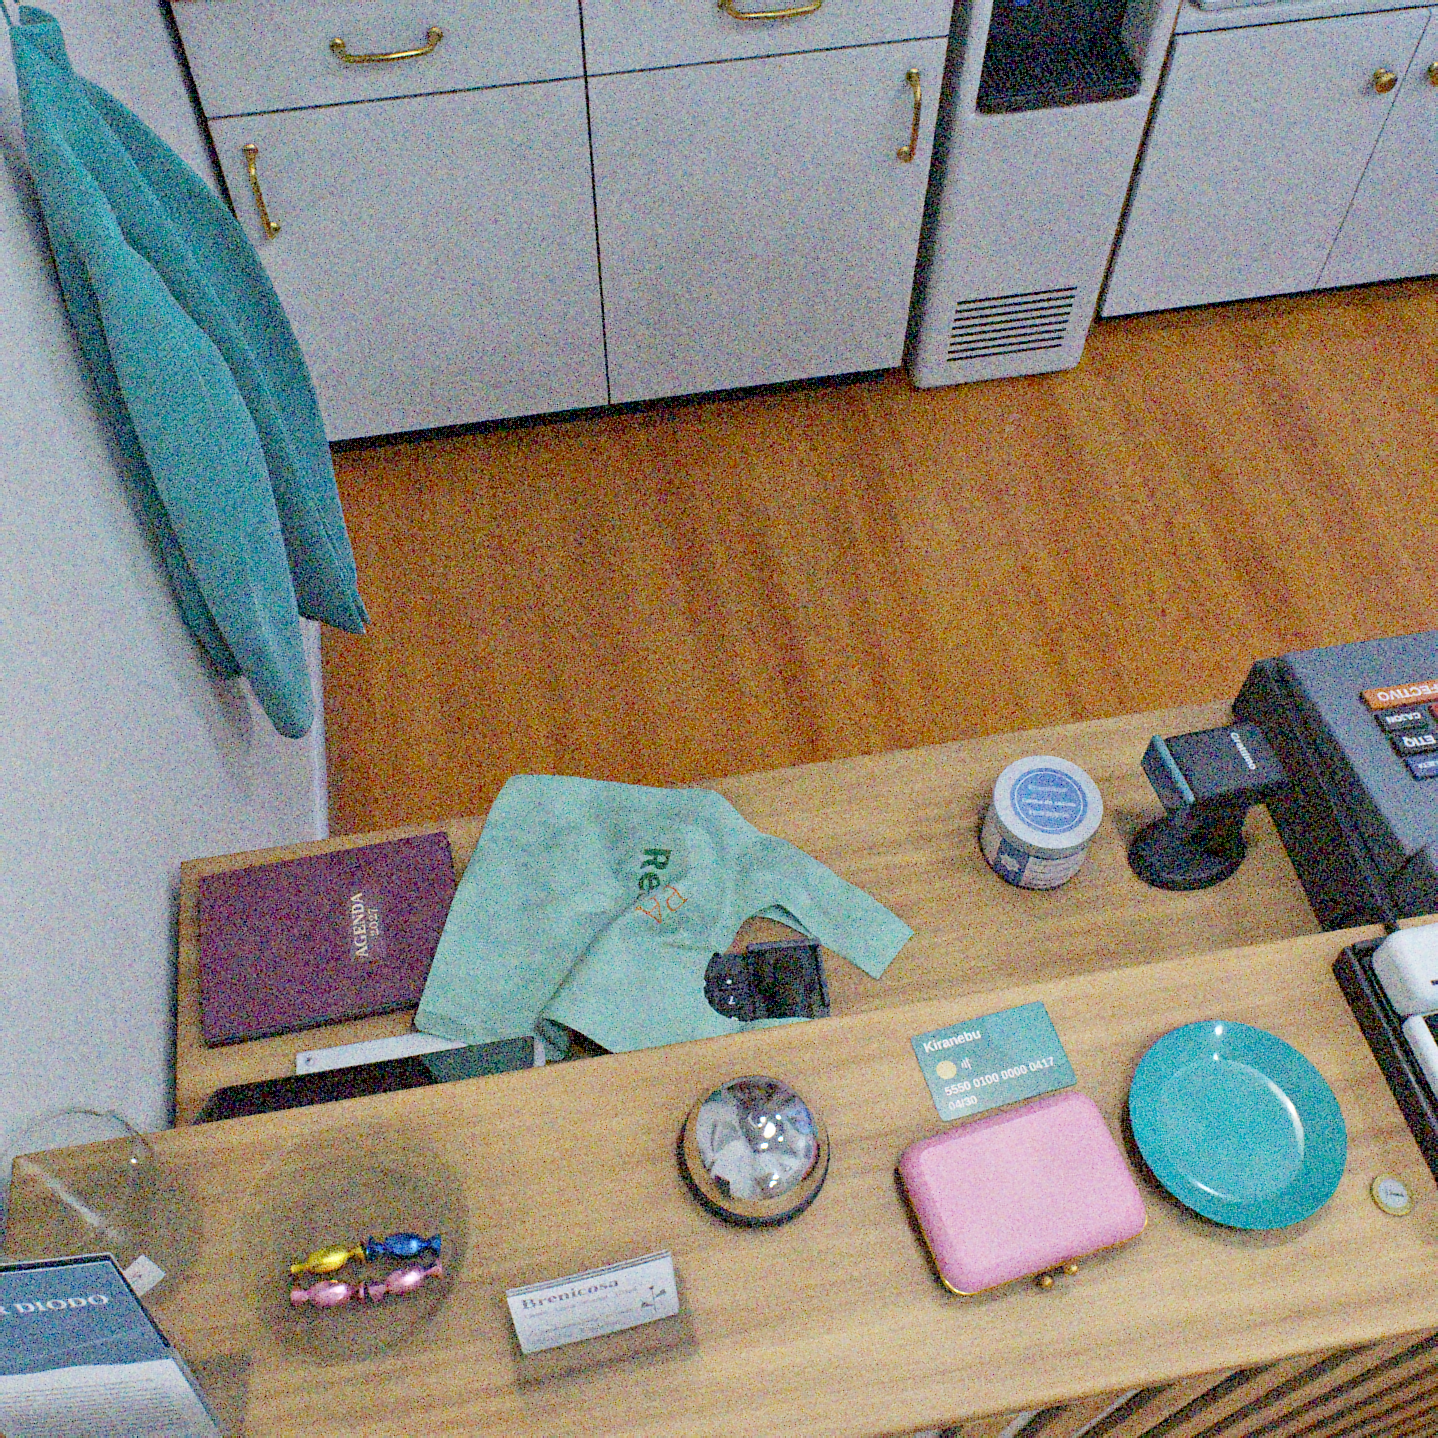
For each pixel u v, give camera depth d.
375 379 2.416
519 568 2.456
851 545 2.475
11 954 0.938
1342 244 2.643
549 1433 0.770
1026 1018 0.893
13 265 1.145
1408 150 2.495
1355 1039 0.884
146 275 1.224
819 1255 0.818
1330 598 2.400
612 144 2.136
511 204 2.189
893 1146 0.851
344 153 2.074
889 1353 0.789
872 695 2.304
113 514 1.320
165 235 1.226
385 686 2.325
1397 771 1.187
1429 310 2.781
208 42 1.912
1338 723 1.223
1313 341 2.737
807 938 1.228
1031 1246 0.791
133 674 1.307
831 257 2.372
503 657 2.354
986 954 1.254
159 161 1.236
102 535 1.276
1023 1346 0.791
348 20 1.920
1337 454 2.578
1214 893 1.284
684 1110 0.865
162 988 1.253
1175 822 1.170
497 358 2.424
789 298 2.426
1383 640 1.284
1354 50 2.314
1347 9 2.272
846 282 2.420
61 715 1.100
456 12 1.936
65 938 1.039
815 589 2.423
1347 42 2.299
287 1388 0.783
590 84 2.053
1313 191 2.532
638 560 2.462
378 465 2.590
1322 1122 0.843
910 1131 0.856
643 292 2.365
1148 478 2.552
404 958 1.238
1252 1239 0.820
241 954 1.242
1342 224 2.605
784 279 2.392
